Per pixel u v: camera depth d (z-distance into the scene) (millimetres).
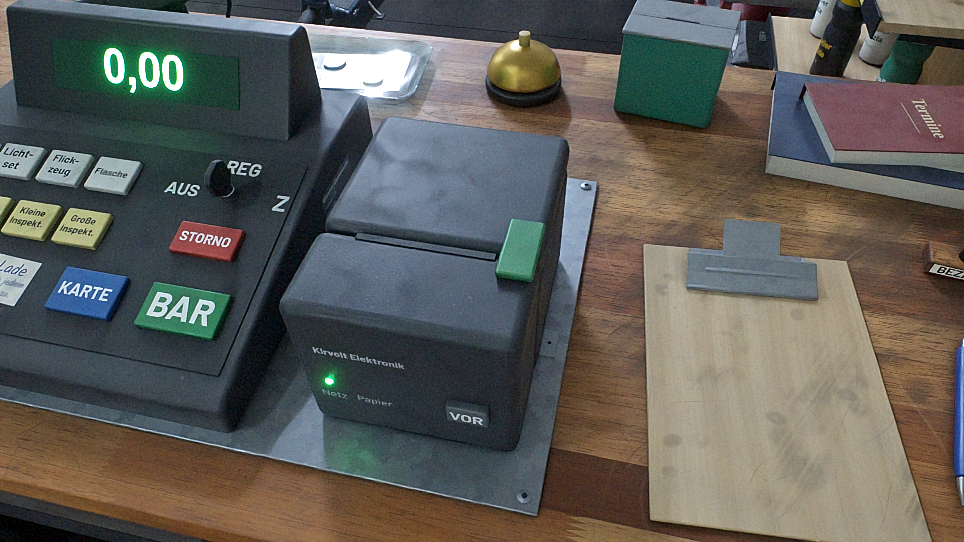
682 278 531
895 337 493
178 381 433
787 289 516
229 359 438
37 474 431
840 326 496
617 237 568
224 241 476
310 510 412
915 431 441
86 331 454
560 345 488
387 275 374
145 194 508
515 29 2739
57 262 484
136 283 470
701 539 396
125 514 427
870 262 544
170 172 517
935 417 448
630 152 647
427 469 424
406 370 379
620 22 2764
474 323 350
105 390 438
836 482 414
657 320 503
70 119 554
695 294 519
